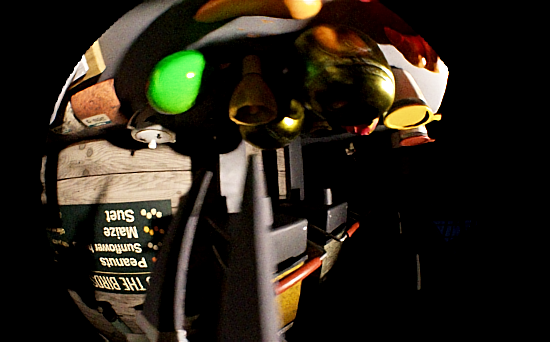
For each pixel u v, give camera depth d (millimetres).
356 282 1811
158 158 349
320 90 91
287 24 75
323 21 58
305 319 578
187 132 407
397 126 160
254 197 51
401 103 140
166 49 83
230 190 349
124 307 171
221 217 306
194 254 409
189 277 385
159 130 194
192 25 59
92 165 190
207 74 112
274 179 624
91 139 182
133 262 263
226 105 281
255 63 134
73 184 124
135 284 244
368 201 766
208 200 450
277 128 195
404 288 901
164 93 95
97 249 173
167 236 56
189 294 372
